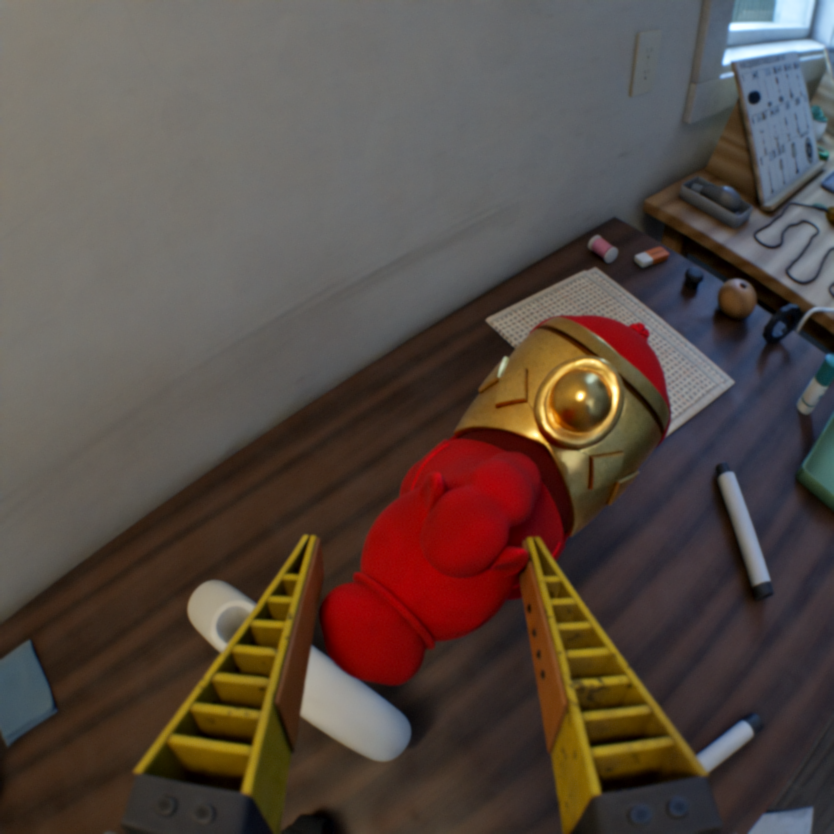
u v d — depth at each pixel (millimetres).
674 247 1020
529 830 399
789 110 955
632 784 100
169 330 509
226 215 476
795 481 593
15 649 487
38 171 323
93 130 336
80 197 363
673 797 81
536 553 154
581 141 760
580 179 821
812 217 950
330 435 662
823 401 664
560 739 109
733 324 755
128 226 412
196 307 516
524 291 803
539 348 203
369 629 142
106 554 571
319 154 501
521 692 479
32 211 338
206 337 547
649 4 641
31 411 439
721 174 1017
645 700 104
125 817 72
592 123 748
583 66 653
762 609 505
